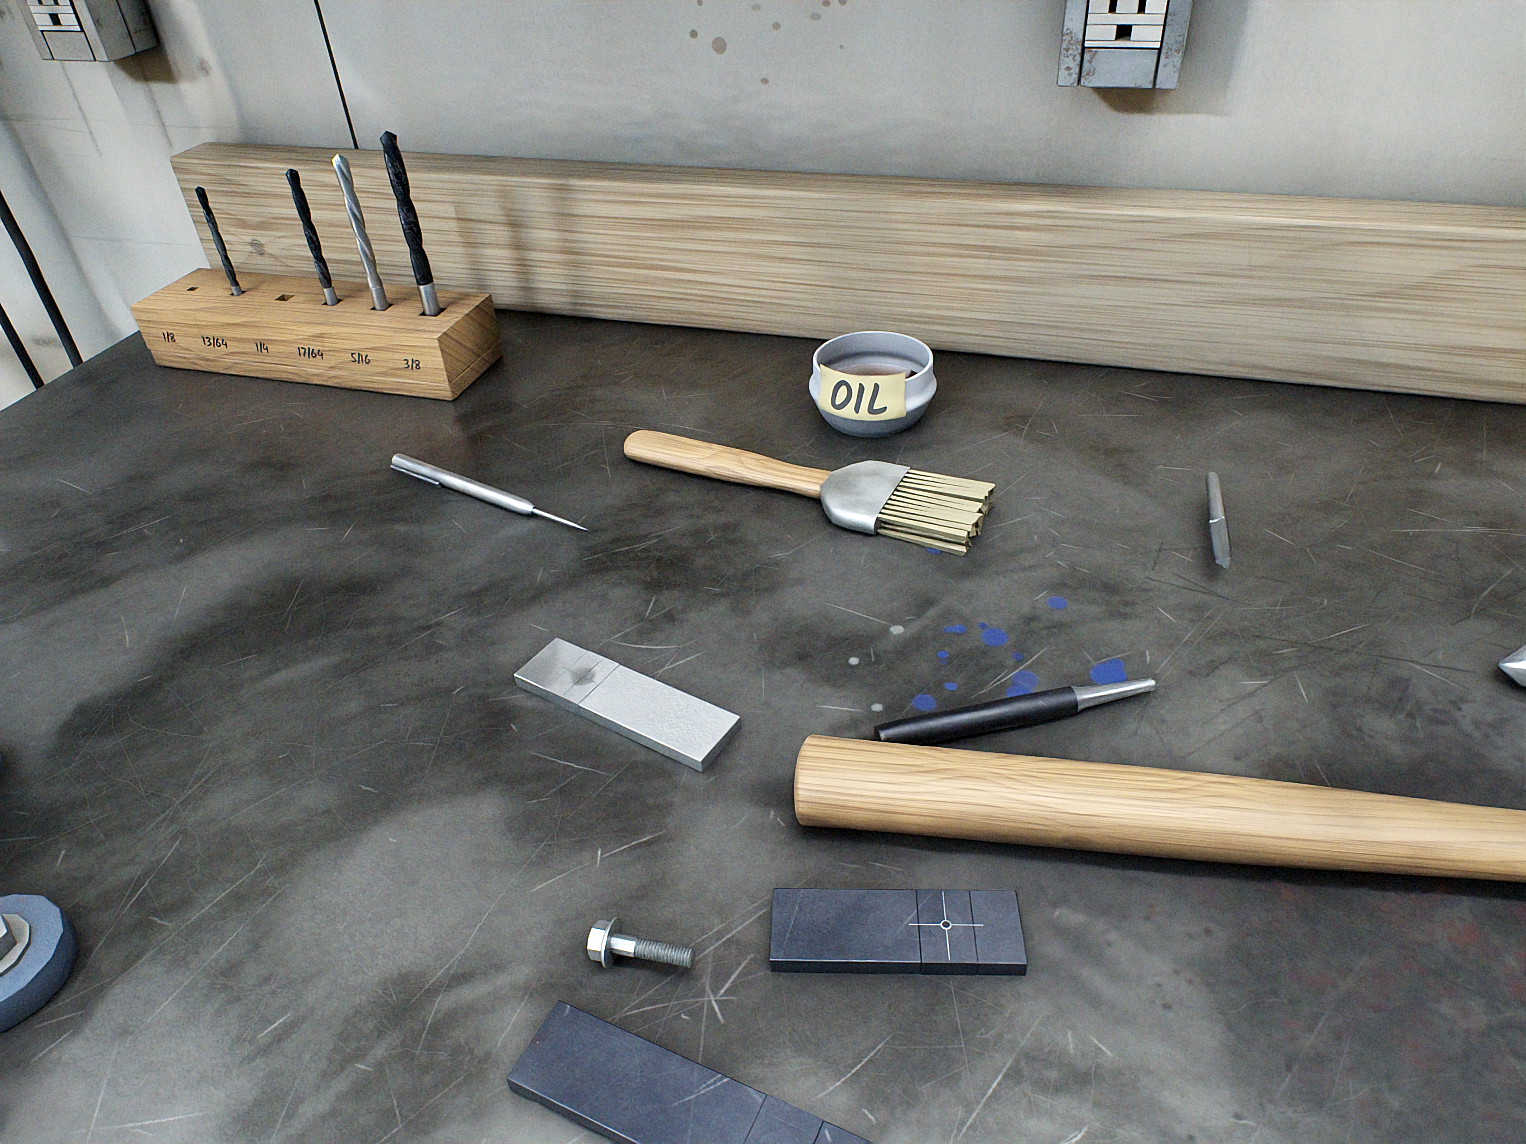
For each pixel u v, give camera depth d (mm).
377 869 356
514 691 421
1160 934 323
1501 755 370
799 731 396
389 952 331
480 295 629
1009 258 583
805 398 594
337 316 616
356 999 319
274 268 744
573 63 635
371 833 368
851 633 437
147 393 640
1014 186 586
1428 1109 279
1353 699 394
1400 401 559
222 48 700
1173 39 494
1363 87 522
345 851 363
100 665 446
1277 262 542
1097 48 506
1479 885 330
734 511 511
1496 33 493
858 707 404
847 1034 303
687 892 343
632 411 592
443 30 647
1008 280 590
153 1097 299
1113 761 377
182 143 755
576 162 660
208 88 722
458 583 477
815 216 602
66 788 392
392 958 330
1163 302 572
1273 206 543
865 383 532
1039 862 345
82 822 379
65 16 666
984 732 391
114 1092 300
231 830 373
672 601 460
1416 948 314
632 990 317
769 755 387
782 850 354
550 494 531
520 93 656
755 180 616
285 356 629
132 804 384
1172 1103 283
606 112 647
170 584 488
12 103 780
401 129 696
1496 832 319
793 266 624
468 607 463
